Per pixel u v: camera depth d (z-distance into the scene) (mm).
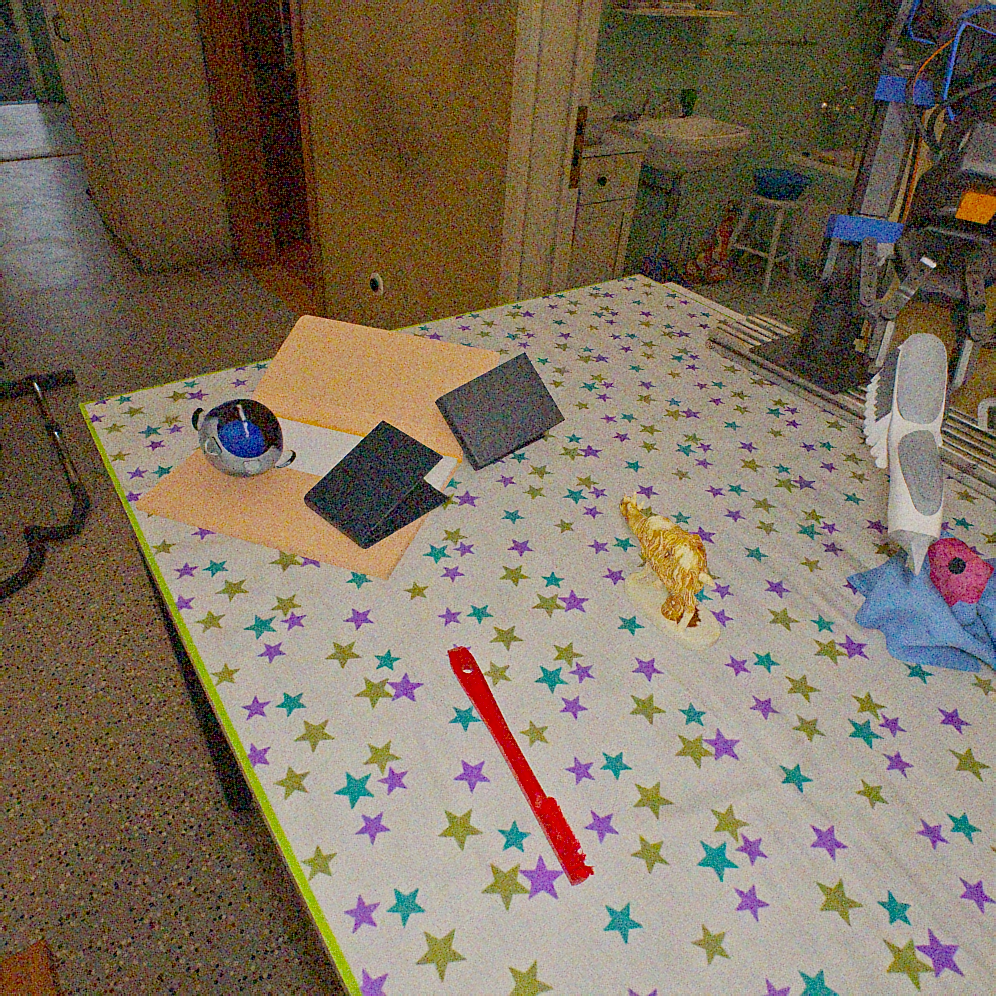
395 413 796
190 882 1253
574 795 476
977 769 507
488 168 1754
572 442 819
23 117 6111
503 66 1589
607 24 2703
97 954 1153
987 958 407
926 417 495
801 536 708
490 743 504
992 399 464
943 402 502
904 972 399
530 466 777
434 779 480
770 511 737
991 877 445
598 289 1197
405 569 639
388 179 2161
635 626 600
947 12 635
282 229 4057
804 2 3253
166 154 3206
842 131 3971
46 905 1206
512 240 1749
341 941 398
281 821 450
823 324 904
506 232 1757
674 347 1036
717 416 885
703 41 3026
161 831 1322
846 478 794
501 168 1714
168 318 3056
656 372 970
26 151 5152
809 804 480
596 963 396
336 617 589
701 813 471
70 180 4637
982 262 538
